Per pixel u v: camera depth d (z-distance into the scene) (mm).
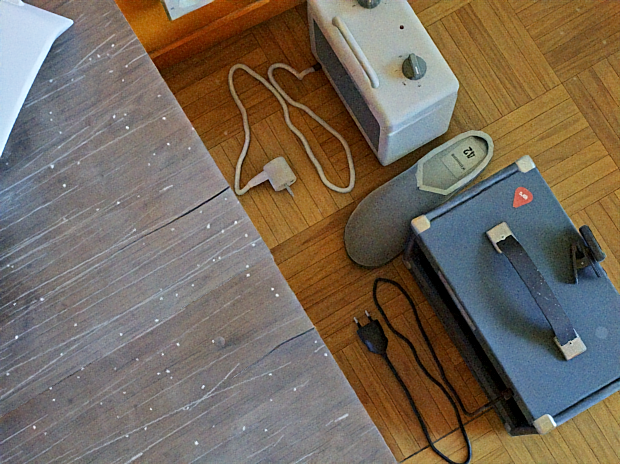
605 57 1797
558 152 1769
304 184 1769
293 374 958
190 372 960
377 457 943
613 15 1810
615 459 1678
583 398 1408
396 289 1734
